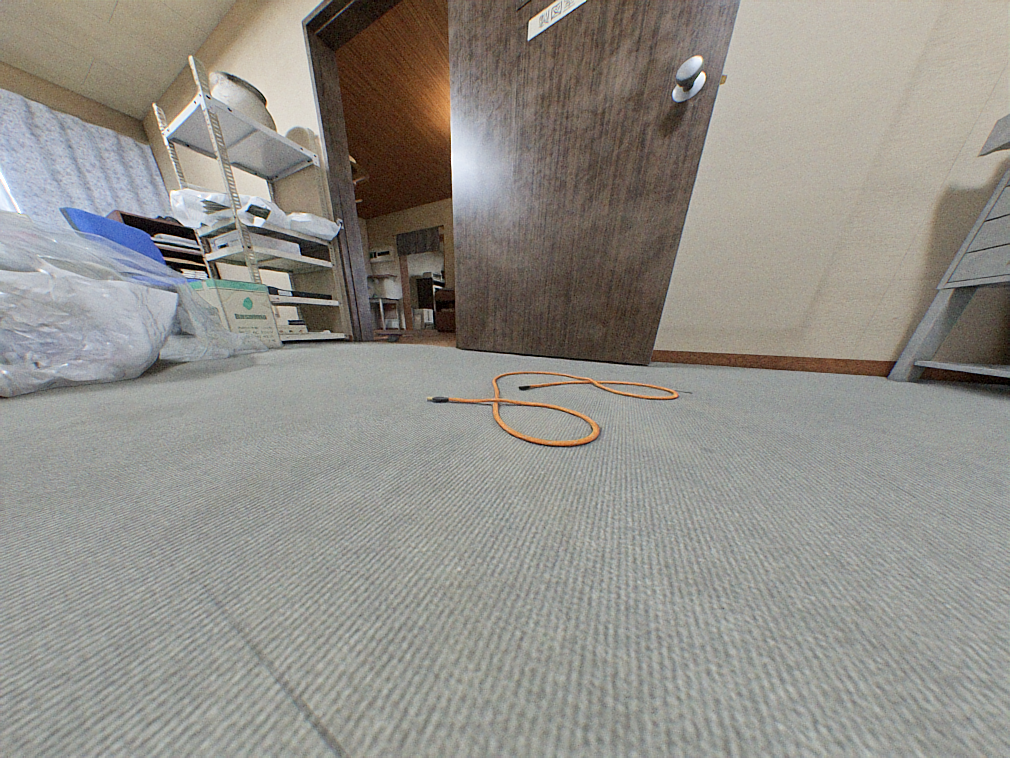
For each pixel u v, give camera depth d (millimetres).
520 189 937
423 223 3876
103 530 166
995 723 89
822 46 630
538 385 554
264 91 1503
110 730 85
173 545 155
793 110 677
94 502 191
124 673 99
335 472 233
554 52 772
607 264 842
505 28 828
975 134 575
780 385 610
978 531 174
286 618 118
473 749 82
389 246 4207
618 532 170
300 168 1524
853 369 762
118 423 336
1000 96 551
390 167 2889
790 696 95
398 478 225
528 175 908
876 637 114
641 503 198
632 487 217
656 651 108
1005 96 548
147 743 83
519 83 847
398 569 142
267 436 304
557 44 762
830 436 325
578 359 1027
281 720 88
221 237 1363
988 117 563
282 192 1693
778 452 281
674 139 675
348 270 1641
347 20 1220
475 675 100
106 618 117
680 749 83
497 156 953
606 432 328
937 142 599
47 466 236
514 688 96
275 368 743
